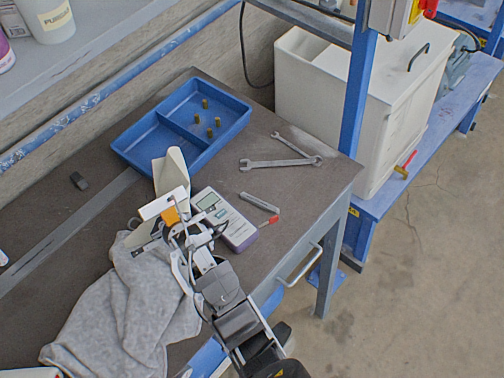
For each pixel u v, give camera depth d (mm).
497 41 2153
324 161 1206
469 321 1867
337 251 1496
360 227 1826
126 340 910
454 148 2365
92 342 947
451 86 1989
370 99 1369
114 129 1300
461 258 2023
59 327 987
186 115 1313
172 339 935
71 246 1097
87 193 1181
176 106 1328
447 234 2092
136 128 1245
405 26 927
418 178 2270
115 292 977
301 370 608
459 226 2112
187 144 1253
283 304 1942
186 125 1292
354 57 1099
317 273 2005
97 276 1050
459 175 2270
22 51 810
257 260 1056
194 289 792
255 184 1175
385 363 1791
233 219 1079
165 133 1278
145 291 952
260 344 822
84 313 984
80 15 861
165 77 1401
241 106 1276
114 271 1017
